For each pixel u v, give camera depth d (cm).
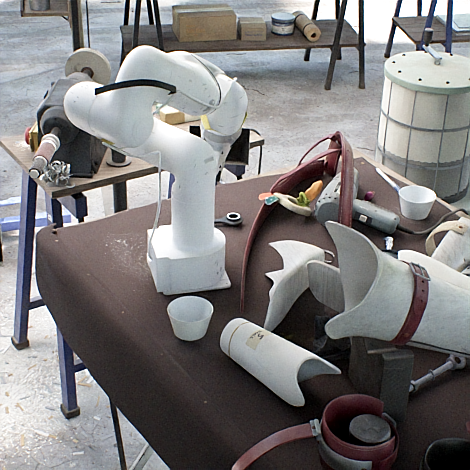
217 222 198.3
